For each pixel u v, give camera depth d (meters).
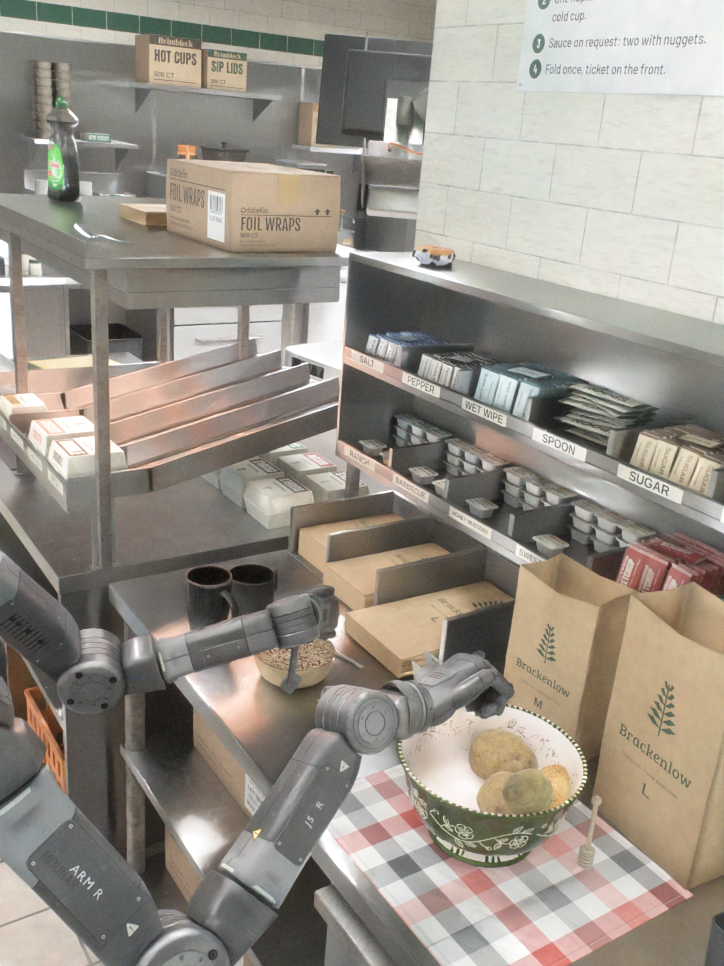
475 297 1.946
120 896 0.869
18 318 2.289
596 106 1.630
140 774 1.958
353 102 2.489
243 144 6.300
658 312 1.541
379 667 1.695
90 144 5.509
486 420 1.665
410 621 1.776
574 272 1.723
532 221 1.794
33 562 2.454
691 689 1.196
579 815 1.364
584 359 1.720
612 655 1.440
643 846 1.304
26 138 5.462
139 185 6.018
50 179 2.668
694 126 1.476
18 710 2.574
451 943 1.132
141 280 1.837
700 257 1.498
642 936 1.166
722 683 1.151
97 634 1.407
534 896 1.212
